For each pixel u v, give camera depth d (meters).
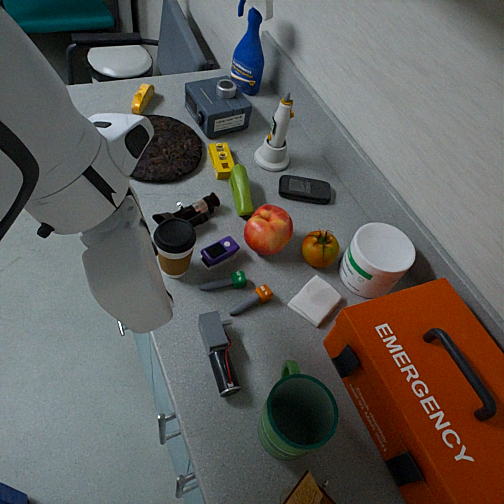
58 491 1.306
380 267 0.699
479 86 0.619
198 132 0.970
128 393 1.493
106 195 0.351
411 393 0.556
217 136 0.972
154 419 1.456
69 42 2.647
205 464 0.579
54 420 1.413
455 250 0.729
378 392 0.580
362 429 0.636
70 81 1.630
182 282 0.736
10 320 1.586
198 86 0.958
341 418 0.640
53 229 0.359
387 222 0.839
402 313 0.626
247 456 0.592
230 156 0.908
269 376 0.661
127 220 0.406
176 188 0.861
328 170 0.958
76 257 1.779
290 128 1.025
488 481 0.509
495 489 0.506
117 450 1.387
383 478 0.601
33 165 0.289
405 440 0.549
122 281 0.359
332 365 0.687
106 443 1.395
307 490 0.528
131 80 1.044
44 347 1.546
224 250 0.746
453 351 0.561
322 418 0.570
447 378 0.576
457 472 0.509
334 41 0.876
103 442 1.395
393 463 0.569
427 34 0.676
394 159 0.804
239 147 0.960
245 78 1.044
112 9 2.429
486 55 0.601
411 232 0.787
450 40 0.643
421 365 0.581
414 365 0.580
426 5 0.667
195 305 0.714
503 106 0.596
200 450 0.588
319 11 0.896
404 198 0.806
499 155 0.617
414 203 0.786
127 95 1.009
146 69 1.882
